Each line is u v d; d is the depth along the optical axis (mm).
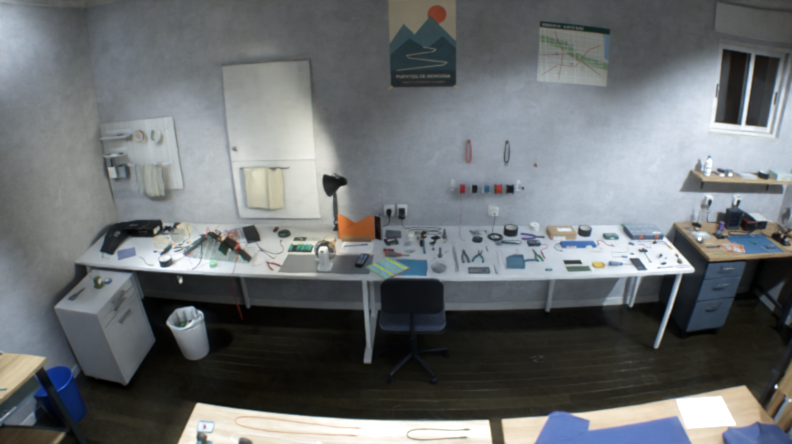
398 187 3207
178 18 2729
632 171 3123
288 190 3205
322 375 2907
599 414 1625
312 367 2976
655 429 1497
